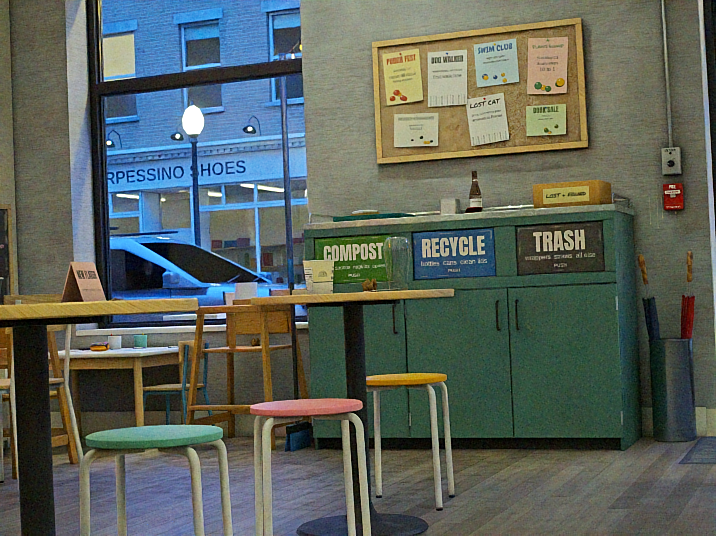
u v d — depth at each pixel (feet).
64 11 23.841
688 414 18.952
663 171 19.589
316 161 21.924
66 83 23.814
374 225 19.561
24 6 24.177
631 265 19.539
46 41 23.986
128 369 23.290
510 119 20.581
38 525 7.634
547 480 15.774
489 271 18.902
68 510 14.979
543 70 20.371
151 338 23.114
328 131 21.843
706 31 20.226
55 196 23.892
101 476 17.879
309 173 21.971
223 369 22.570
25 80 24.158
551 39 20.329
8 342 18.233
